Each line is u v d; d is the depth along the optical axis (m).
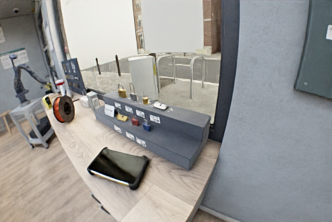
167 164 0.469
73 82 1.312
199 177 0.403
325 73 0.156
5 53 1.531
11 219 0.516
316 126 0.214
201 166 0.444
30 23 1.770
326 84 0.161
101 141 0.606
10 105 1.842
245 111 0.338
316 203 0.251
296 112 0.243
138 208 0.319
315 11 0.124
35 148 1.372
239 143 0.392
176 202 0.332
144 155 0.473
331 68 0.144
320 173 0.228
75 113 0.907
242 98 0.329
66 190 0.894
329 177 0.208
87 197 0.863
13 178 0.877
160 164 0.471
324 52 0.143
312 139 0.229
